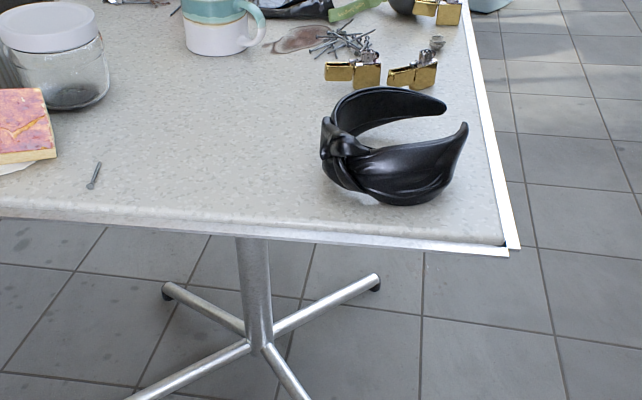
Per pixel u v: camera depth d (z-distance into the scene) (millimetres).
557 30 2788
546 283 1514
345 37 942
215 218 593
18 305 1461
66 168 654
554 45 2659
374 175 575
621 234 1664
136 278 1526
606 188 1830
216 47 875
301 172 648
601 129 2099
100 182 633
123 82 816
